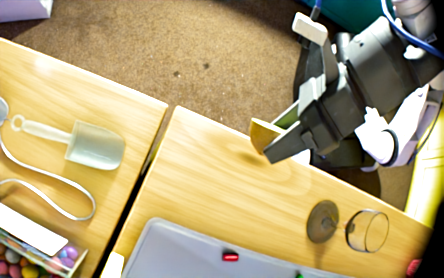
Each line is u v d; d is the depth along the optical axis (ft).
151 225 1.343
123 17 4.686
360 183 4.058
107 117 1.525
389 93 0.637
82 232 1.424
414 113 1.931
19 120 1.535
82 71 1.573
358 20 3.827
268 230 1.331
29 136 1.518
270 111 4.348
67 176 1.477
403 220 1.267
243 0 4.708
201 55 4.534
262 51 4.527
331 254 1.278
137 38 4.611
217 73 4.476
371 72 0.663
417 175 3.817
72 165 1.486
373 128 2.770
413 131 1.975
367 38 0.685
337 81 0.797
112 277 1.006
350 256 1.263
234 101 4.391
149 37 4.609
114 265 1.155
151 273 1.303
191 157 1.412
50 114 1.536
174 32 4.615
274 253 1.306
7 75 1.584
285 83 4.422
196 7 4.691
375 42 0.649
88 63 4.559
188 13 4.673
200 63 4.511
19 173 1.485
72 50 4.607
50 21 4.719
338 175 4.113
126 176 1.470
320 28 0.769
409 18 0.531
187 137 1.430
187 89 4.443
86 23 4.687
